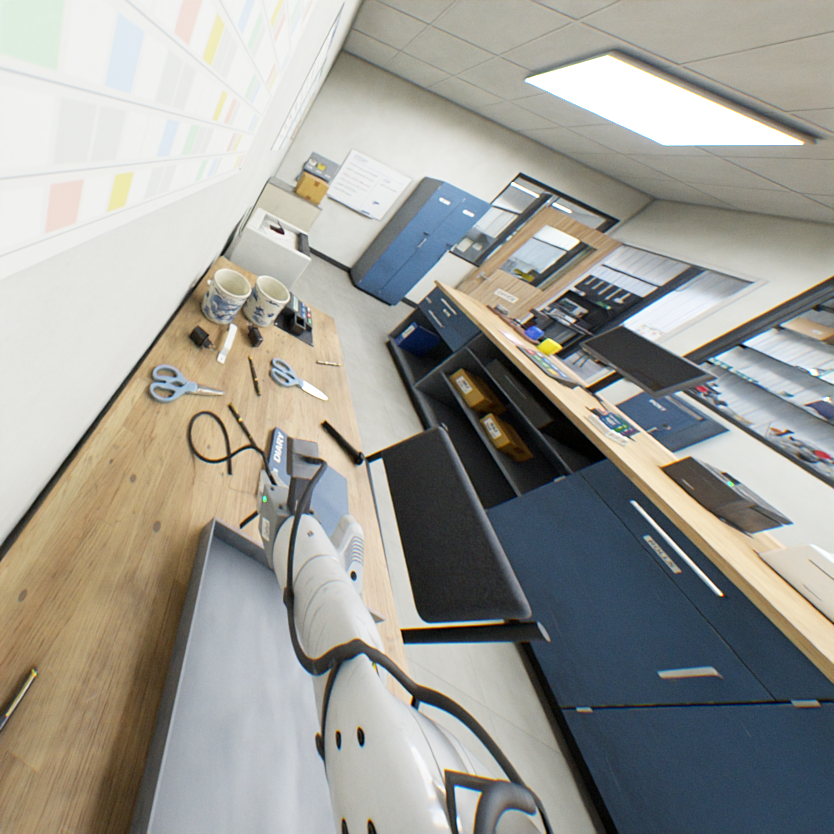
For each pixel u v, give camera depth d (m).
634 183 2.790
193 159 0.286
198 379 0.687
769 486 1.693
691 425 1.949
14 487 0.299
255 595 0.412
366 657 0.180
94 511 0.416
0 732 0.262
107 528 0.407
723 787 0.664
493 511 1.305
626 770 0.770
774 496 1.666
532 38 1.642
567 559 1.040
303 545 0.276
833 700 0.616
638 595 0.879
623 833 0.736
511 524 1.227
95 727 0.285
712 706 0.715
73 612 0.336
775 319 1.964
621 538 0.958
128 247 0.257
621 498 0.998
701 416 1.930
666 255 2.590
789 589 0.781
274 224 1.743
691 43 1.231
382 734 0.147
